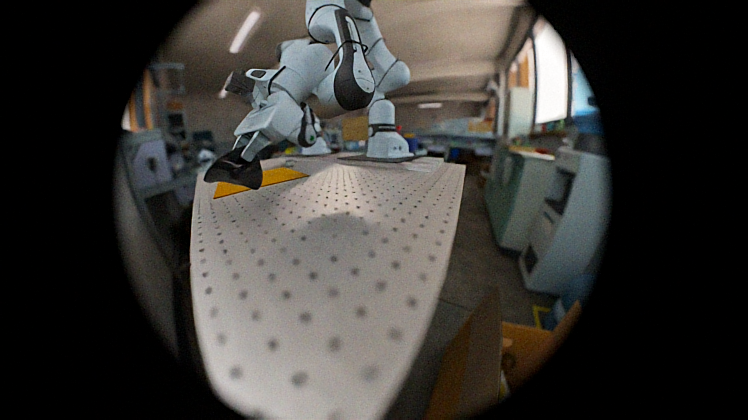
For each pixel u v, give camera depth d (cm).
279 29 204.3
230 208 23.9
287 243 15.3
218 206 24.7
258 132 21.1
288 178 42.5
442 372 39.6
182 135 251.8
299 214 21.7
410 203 24.4
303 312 8.4
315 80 29.3
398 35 252.3
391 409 32.6
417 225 18.1
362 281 10.9
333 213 21.9
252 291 9.5
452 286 86.6
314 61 26.8
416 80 421.3
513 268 89.3
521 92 145.0
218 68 271.6
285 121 20.6
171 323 39.8
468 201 214.5
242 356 5.2
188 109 350.1
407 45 288.1
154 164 56.7
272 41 235.7
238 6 123.2
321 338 6.9
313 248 14.6
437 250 13.7
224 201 27.2
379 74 52.0
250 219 20.2
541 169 74.6
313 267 12.3
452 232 16.2
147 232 56.4
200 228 17.1
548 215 65.9
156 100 136.7
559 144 91.6
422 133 427.0
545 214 69.5
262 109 24.8
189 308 60.5
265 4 137.4
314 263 12.7
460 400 18.4
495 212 132.1
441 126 394.7
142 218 54.7
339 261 13.0
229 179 20.4
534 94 136.4
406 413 30.5
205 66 240.9
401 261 12.7
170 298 52.1
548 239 61.1
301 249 14.5
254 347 5.9
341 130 223.3
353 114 1081.9
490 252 110.2
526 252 83.3
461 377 24.8
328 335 7.1
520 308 60.2
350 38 25.1
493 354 20.3
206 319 6.6
